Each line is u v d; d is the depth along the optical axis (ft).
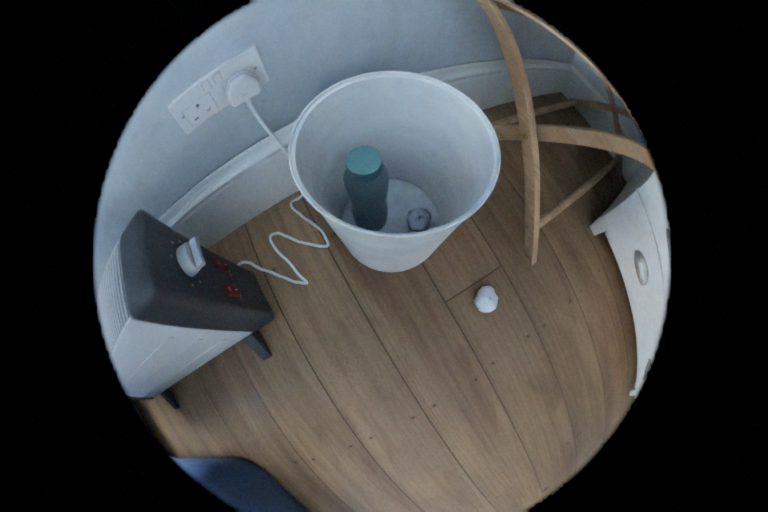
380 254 1.318
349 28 0.981
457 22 1.130
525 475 1.491
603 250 1.935
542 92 2.291
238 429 1.641
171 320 0.775
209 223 1.714
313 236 1.972
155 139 0.857
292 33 0.855
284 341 1.812
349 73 1.320
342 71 1.280
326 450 1.629
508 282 1.888
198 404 1.670
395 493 1.526
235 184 1.562
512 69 1.018
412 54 1.355
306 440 1.646
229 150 1.355
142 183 1.008
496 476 1.524
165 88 0.618
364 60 1.266
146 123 0.698
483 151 1.151
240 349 1.794
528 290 1.873
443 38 1.274
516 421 1.650
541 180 2.074
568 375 1.709
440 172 1.691
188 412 1.640
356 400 1.723
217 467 1.091
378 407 1.711
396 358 1.787
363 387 1.744
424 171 1.825
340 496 1.513
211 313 0.973
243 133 1.311
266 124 1.360
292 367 1.772
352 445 1.642
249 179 1.608
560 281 1.882
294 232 1.981
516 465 1.538
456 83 1.726
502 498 1.429
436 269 1.914
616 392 1.597
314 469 1.582
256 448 1.607
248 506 0.803
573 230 1.975
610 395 1.603
